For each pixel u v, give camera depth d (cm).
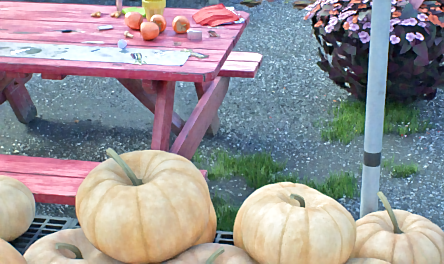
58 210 374.1
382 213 196.9
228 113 471.8
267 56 561.0
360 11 455.0
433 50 454.1
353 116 458.5
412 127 452.9
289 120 463.3
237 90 505.5
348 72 504.9
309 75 526.7
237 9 666.5
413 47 441.6
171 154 181.1
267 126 456.1
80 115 472.7
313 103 485.4
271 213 167.7
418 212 369.0
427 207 373.0
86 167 326.0
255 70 427.2
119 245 168.9
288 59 555.3
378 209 371.9
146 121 464.1
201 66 328.8
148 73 325.9
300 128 453.2
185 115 471.3
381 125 201.5
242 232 174.1
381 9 189.9
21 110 449.8
